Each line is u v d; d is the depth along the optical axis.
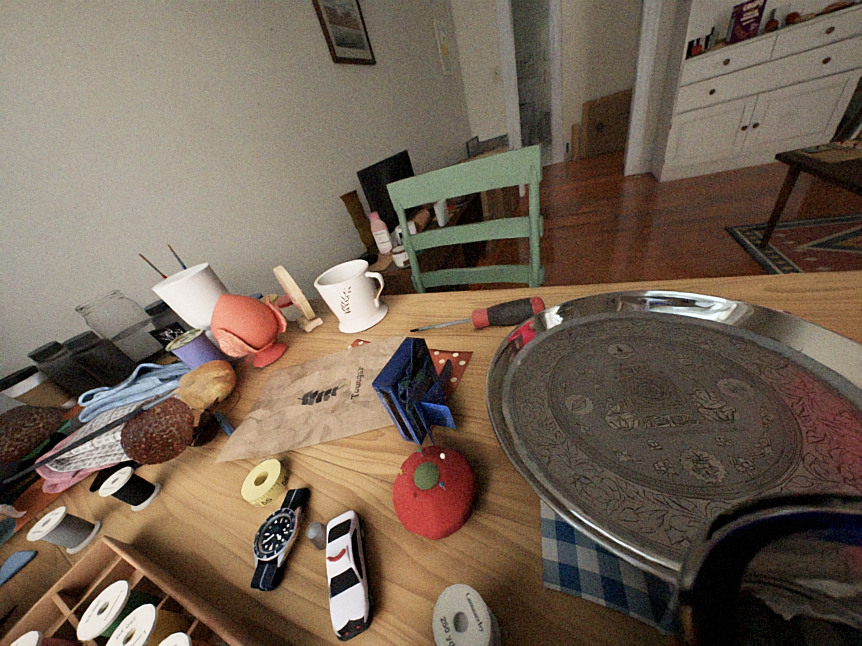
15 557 0.321
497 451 0.263
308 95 1.228
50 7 0.613
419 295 0.556
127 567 0.261
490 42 2.706
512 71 2.765
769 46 1.892
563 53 3.576
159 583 0.226
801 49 1.854
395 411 0.264
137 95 0.742
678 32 2.147
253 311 0.458
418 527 0.207
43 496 0.397
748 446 0.209
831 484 0.180
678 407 0.246
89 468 0.380
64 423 0.556
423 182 0.730
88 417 0.437
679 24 2.128
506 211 2.697
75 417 0.562
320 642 0.193
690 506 0.192
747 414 0.226
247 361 0.542
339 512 0.260
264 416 0.396
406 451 0.291
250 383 0.478
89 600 0.239
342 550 0.206
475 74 2.896
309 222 1.245
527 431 0.268
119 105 0.712
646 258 1.696
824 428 0.205
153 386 0.472
